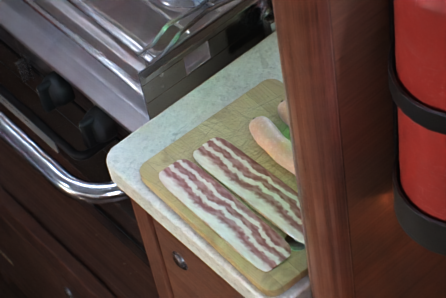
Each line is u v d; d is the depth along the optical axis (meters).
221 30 1.370
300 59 0.900
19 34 1.506
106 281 1.791
